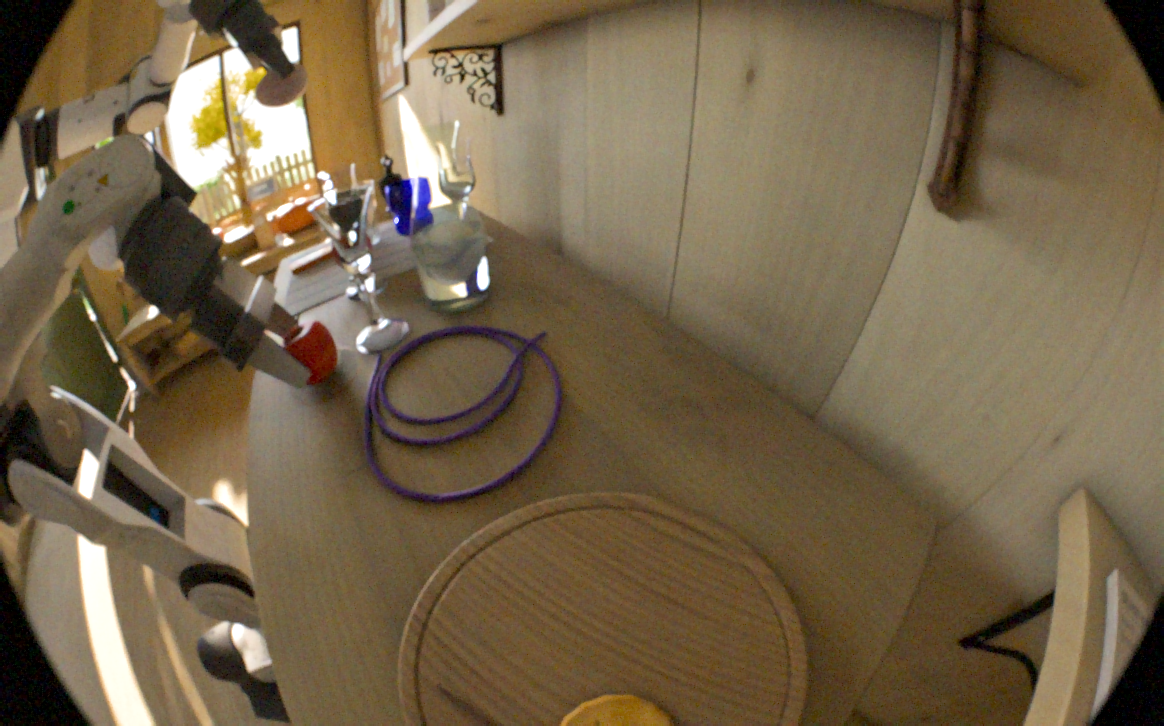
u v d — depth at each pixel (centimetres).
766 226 30.5
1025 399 13.5
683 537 18.5
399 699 11.2
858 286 25.1
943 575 21.4
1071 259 7.8
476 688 11.6
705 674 12.2
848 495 21.3
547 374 31.7
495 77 54.9
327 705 9.6
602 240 51.9
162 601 43.7
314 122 164.7
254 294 22.3
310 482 21.3
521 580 16.5
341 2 121.8
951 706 15.3
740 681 11.7
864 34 14.3
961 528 19.7
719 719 10.2
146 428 103.5
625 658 13.2
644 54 31.2
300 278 48.7
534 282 44.8
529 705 11.2
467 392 29.8
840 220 24.2
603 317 38.8
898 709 25.0
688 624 14.5
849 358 28.1
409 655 12.4
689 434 26.6
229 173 126.4
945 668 18.7
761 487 22.6
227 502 89.5
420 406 28.3
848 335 27.4
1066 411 9.7
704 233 36.9
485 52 55.2
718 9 22.1
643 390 30.3
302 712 8.5
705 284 39.8
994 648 11.1
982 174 12.4
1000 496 15.8
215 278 17.9
